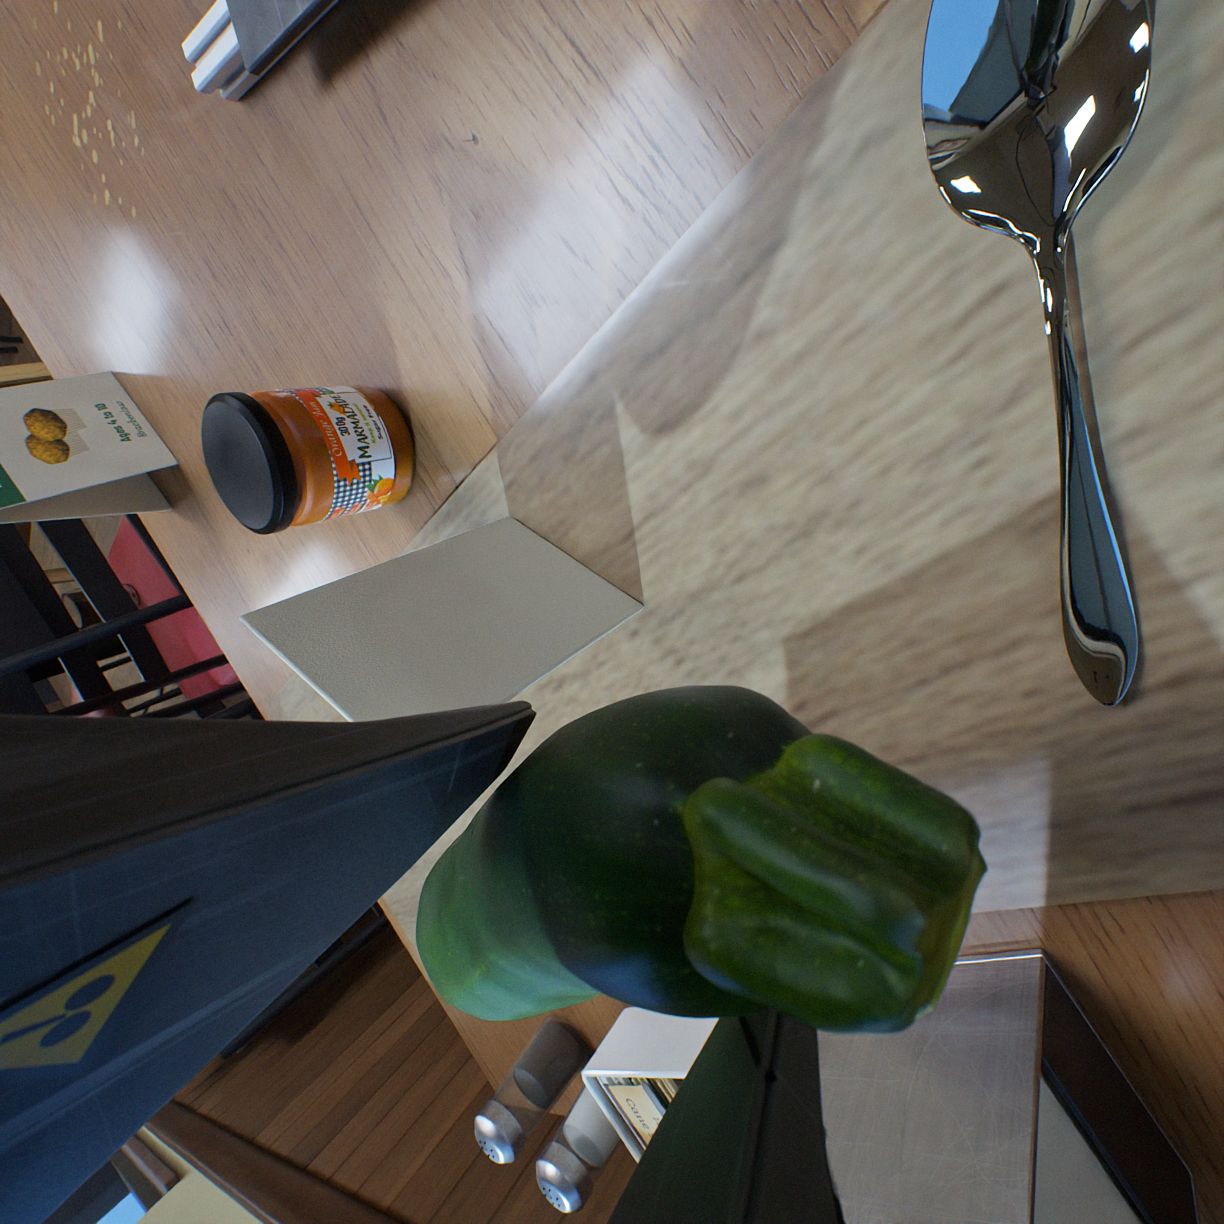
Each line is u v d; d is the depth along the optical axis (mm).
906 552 215
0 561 795
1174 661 185
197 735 55
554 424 279
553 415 278
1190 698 186
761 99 195
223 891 55
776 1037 59
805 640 248
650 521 269
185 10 320
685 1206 52
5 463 440
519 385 285
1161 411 167
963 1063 217
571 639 254
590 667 319
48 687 4290
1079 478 176
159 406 483
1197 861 199
